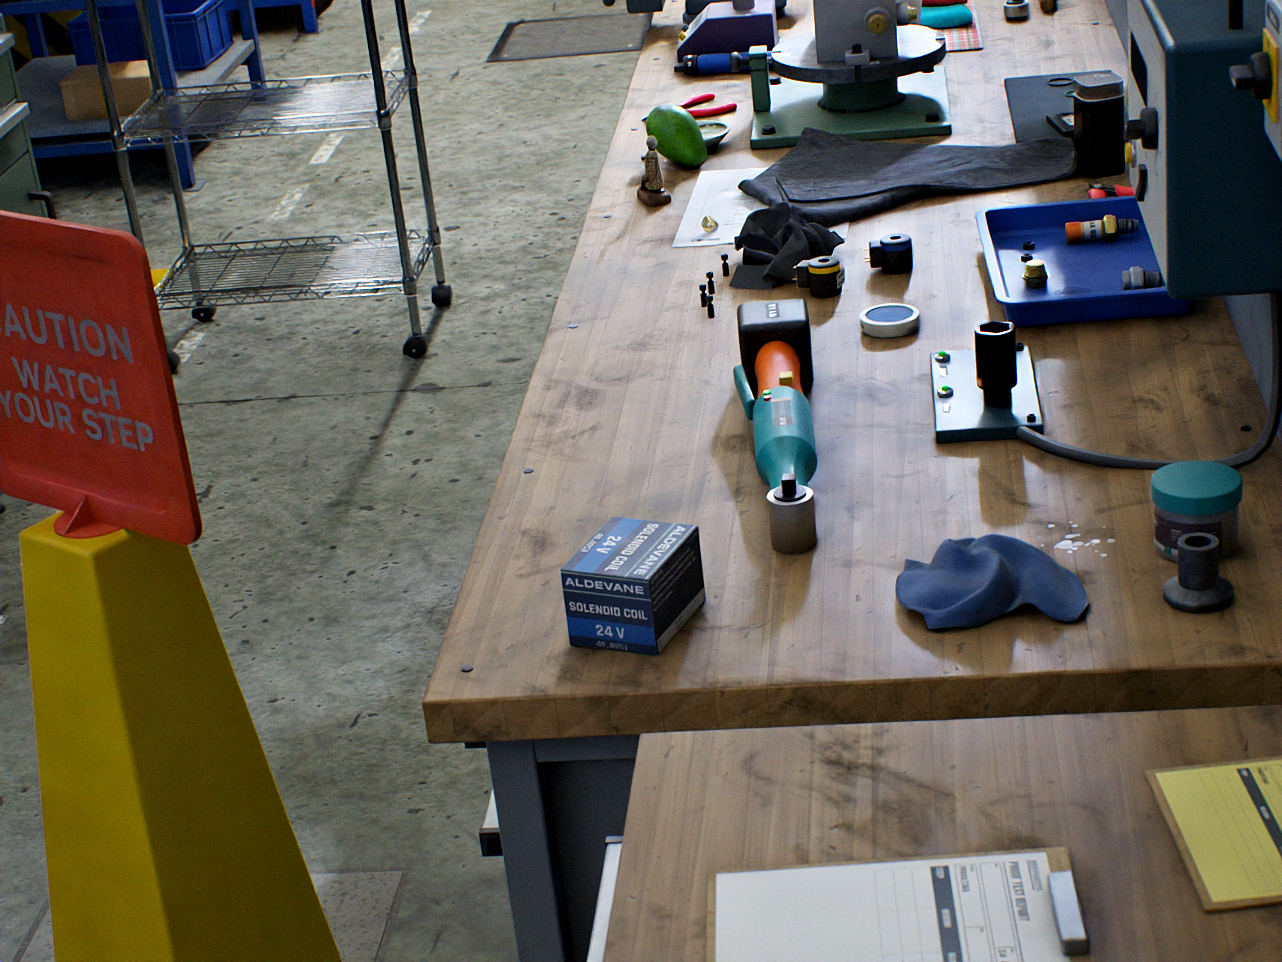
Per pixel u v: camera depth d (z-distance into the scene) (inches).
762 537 80.17
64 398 71.78
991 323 86.60
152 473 70.52
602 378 95.09
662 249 109.07
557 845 77.44
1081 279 99.26
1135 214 104.71
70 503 73.70
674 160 120.22
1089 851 57.74
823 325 97.93
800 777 62.24
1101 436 84.83
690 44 137.97
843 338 96.34
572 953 79.30
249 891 77.66
